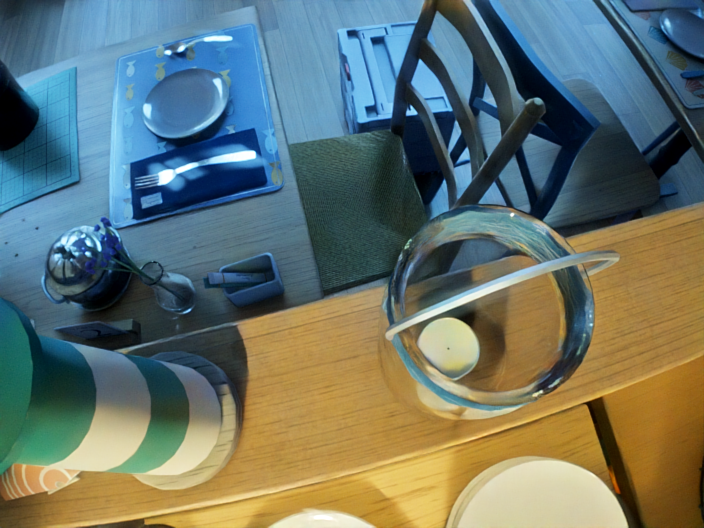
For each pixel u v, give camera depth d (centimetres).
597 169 103.5
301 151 106.8
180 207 68.3
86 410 14.5
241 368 29.4
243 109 75.1
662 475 44.6
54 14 197.2
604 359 29.1
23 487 25.5
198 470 25.6
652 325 29.8
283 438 27.8
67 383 13.7
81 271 56.2
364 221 100.2
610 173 103.1
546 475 35.5
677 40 80.8
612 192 101.2
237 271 61.5
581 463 40.2
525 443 41.1
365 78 129.0
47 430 12.7
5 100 67.1
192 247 66.5
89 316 62.8
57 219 68.8
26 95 73.0
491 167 65.3
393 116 102.9
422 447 27.4
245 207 68.7
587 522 34.2
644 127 163.4
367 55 132.5
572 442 41.0
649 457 45.4
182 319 62.5
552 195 81.9
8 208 69.6
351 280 95.3
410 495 39.7
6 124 69.7
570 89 112.6
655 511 43.2
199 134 73.5
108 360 17.4
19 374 11.1
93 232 59.8
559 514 34.6
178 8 191.8
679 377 48.5
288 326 30.3
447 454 41.0
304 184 103.7
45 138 74.8
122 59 81.0
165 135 71.8
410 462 40.9
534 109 53.8
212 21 84.4
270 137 72.8
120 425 16.6
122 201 69.2
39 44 189.0
